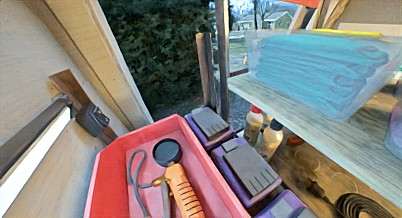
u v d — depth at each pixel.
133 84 0.406
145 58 2.387
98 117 0.193
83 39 0.201
